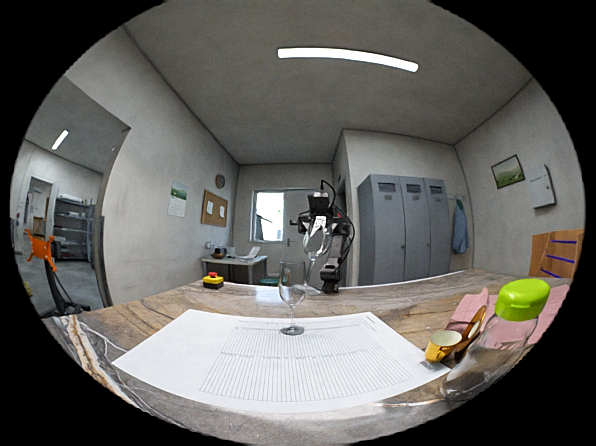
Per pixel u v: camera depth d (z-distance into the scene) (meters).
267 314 0.453
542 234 0.424
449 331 0.166
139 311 0.289
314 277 2.929
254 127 2.237
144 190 1.213
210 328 0.315
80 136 1.178
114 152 0.848
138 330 0.198
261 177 3.543
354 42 0.729
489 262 1.415
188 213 1.950
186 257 1.839
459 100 1.092
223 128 2.189
